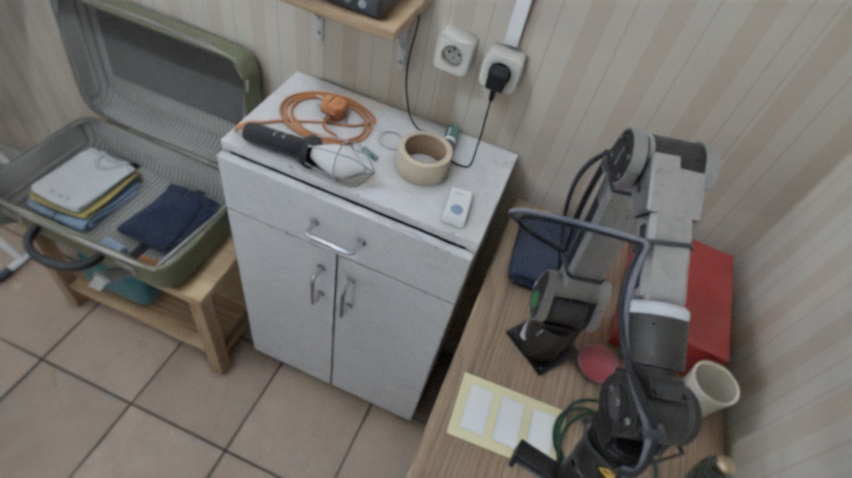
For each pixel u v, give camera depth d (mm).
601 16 804
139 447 1354
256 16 1053
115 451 1340
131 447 1351
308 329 1271
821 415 646
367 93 1081
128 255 1193
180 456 1355
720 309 855
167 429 1393
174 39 1162
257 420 1443
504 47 887
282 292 1190
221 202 1339
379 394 1379
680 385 464
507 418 765
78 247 1138
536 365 826
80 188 1227
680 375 859
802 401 689
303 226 977
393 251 924
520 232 979
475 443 735
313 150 882
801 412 683
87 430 1361
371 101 1065
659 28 784
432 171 900
